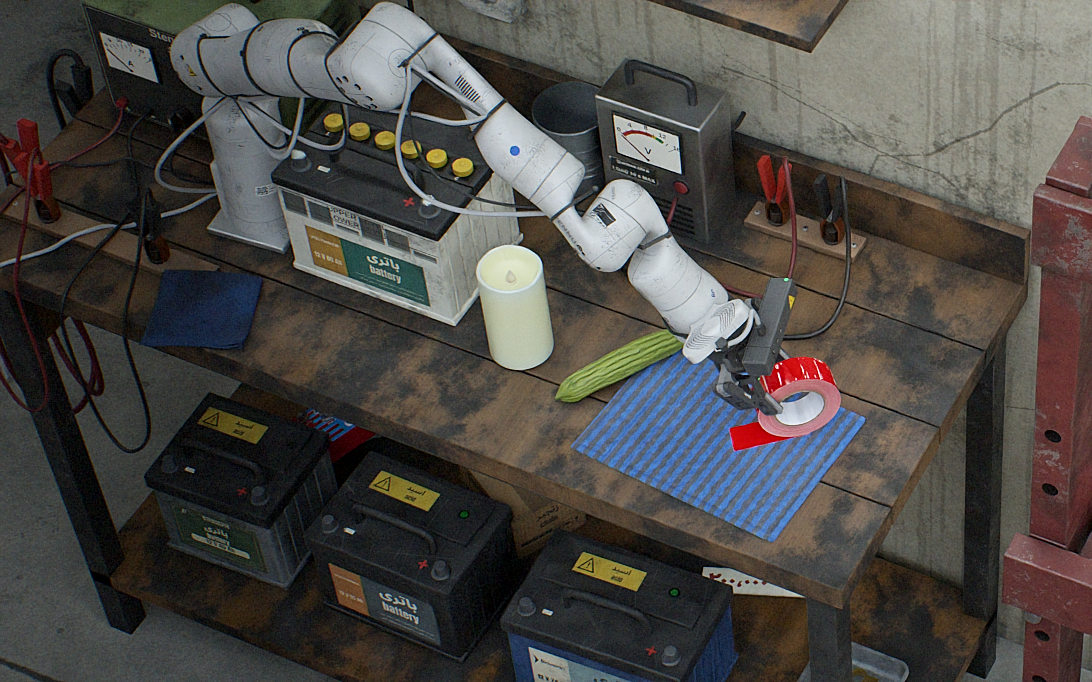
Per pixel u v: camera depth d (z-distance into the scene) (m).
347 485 4.024
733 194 3.652
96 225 3.624
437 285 3.485
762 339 3.232
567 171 3.120
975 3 3.322
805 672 3.986
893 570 4.151
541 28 3.700
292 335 3.518
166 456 4.033
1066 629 3.533
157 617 4.261
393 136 3.496
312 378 3.471
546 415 3.436
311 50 3.162
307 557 4.143
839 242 3.614
